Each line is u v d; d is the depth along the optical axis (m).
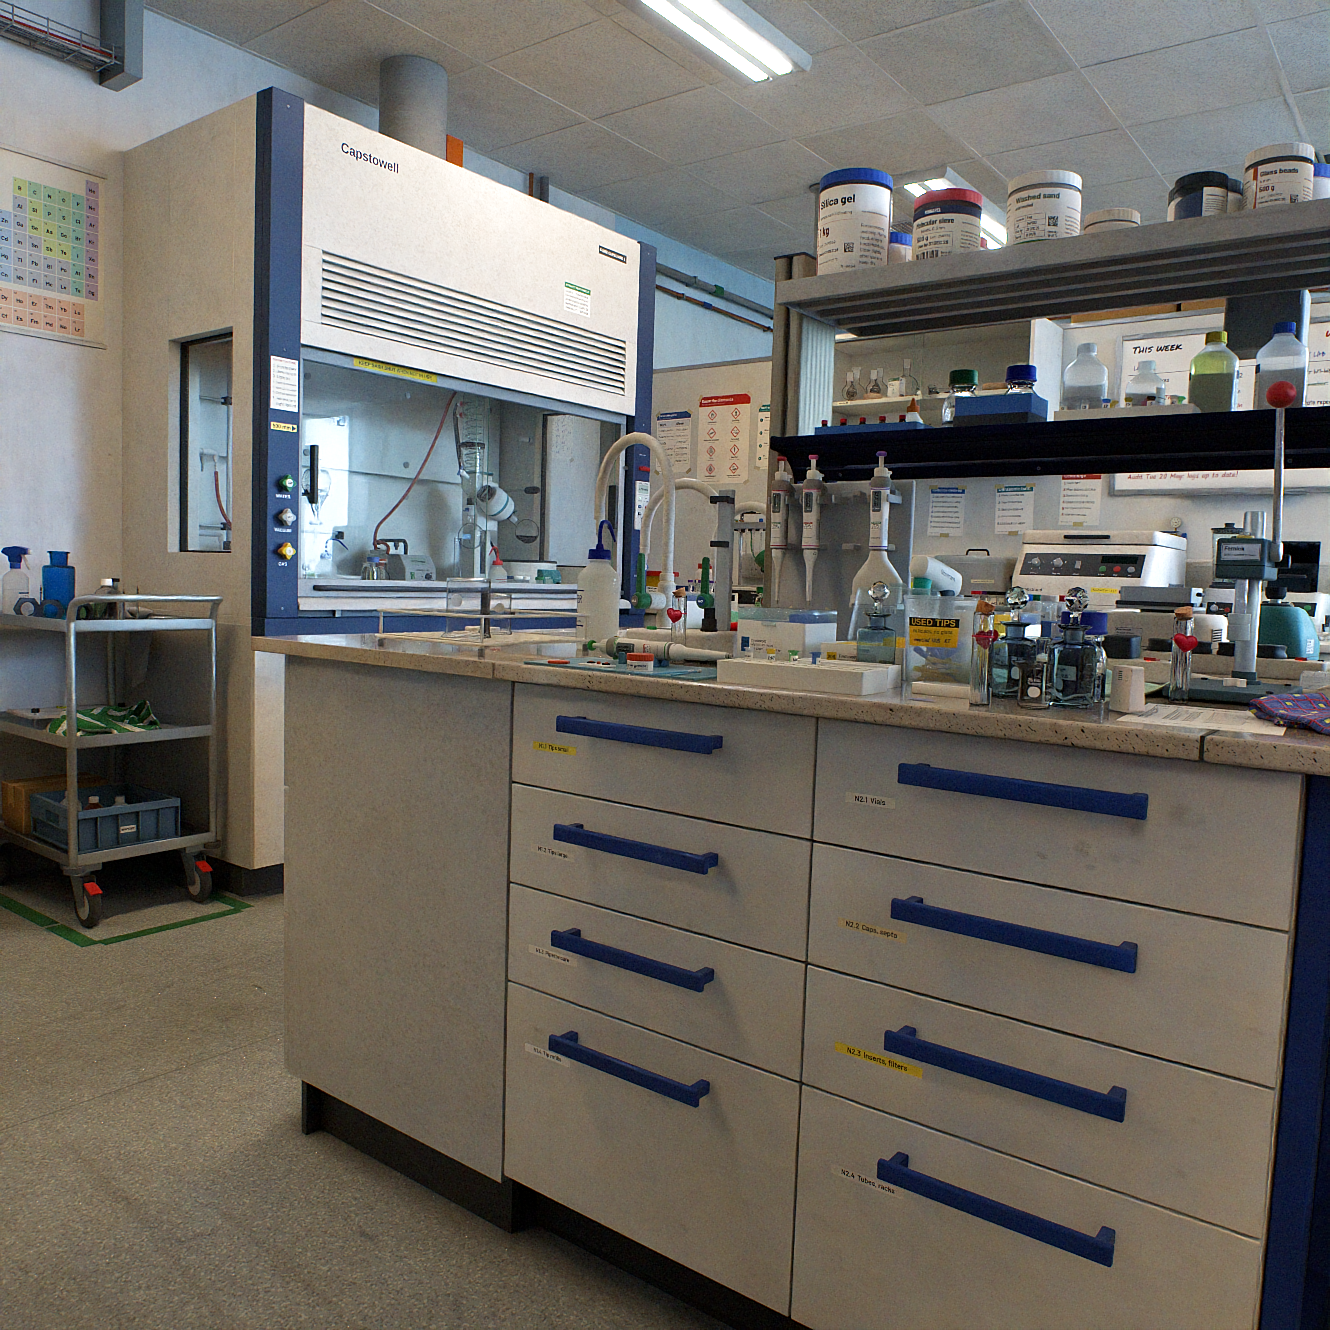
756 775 1.331
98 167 3.538
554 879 1.546
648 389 4.522
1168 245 1.528
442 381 3.702
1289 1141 1.022
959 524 4.506
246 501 3.222
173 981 2.643
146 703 3.237
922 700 1.211
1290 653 1.859
